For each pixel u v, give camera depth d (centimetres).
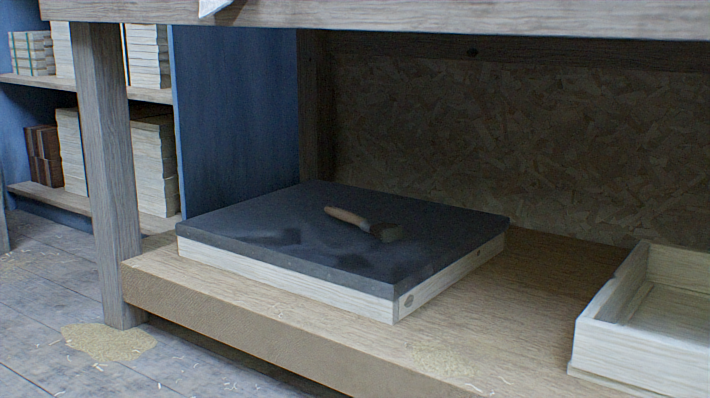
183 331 144.9
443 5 77.3
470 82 165.4
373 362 103.8
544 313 117.4
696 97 136.3
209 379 126.5
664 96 139.8
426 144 177.1
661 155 142.8
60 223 215.5
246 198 187.1
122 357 133.9
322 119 186.9
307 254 124.2
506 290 126.8
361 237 133.2
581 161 153.4
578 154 153.5
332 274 118.2
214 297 123.9
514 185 164.8
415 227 139.3
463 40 158.6
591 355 94.3
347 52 179.5
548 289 127.2
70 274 175.2
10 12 217.0
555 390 94.1
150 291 136.0
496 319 115.2
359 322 114.1
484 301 122.1
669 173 142.7
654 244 124.1
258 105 184.6
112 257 139.8
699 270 120.8
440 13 77.8
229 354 135.5
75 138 208.8
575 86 150.3
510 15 72.9
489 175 168.2
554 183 158.5
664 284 124.8
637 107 143.5
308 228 138.6
